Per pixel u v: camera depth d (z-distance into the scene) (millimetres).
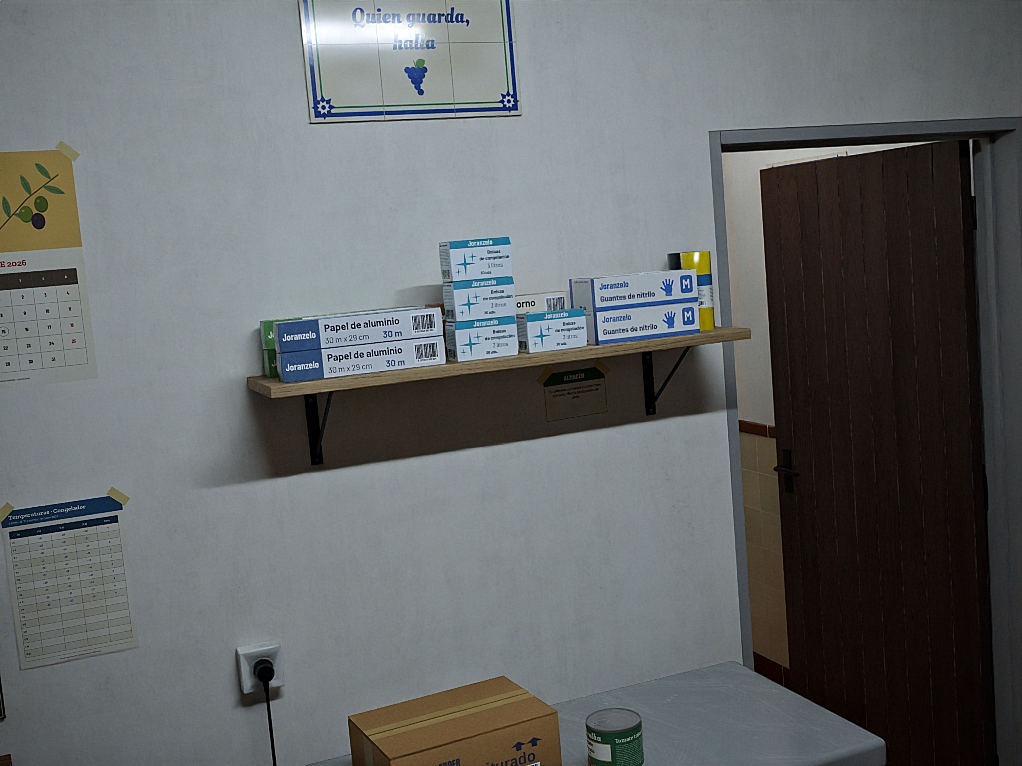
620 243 2565
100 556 2191
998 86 2941
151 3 2162
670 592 2674
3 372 2106
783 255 3826
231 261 2248
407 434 2407
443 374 2174
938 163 3171
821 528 3816
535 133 2471
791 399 3878
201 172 2216
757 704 2390
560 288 2517
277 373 2217
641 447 2619
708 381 2675
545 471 2533
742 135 2665
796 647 4018
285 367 2089
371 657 2410
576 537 2572
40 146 2106
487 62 2411
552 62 2475
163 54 2176
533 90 2463
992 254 3079
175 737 2268
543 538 2542
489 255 2221
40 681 2167
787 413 3907
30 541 2143
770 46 2678
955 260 3157
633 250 2579
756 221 4362
